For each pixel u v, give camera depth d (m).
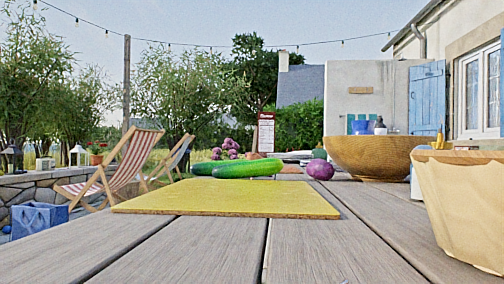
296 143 8.148
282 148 7.896
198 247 0.252
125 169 2.928
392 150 0.700
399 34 5.614
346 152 0.755
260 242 0.268
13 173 3.234
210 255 0.234
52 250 0.240
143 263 0.216
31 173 3.428
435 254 0.244
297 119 7.849
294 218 0.359
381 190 0.637
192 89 9.081
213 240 0.271
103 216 0.356
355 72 4.905
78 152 4.318
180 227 0.313
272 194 0.500
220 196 0.472
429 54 4.965
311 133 7.895
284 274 0.201
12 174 3.233
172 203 0.408
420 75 4.627
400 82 4.834
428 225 0.337
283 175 0.915
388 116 4.848
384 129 1.315
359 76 4.898
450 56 4.336
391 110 4.844
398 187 0.669
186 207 0.383
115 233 0.288
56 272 0.199
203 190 0.533
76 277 0.192
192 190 0.531
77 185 3.099
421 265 0.222
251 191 0.530
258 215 0.362
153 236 0.280
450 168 0.211
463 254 0.217
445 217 0.224
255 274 0.202
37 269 0.203
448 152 0.209
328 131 4.938
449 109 4.343
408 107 4.819
